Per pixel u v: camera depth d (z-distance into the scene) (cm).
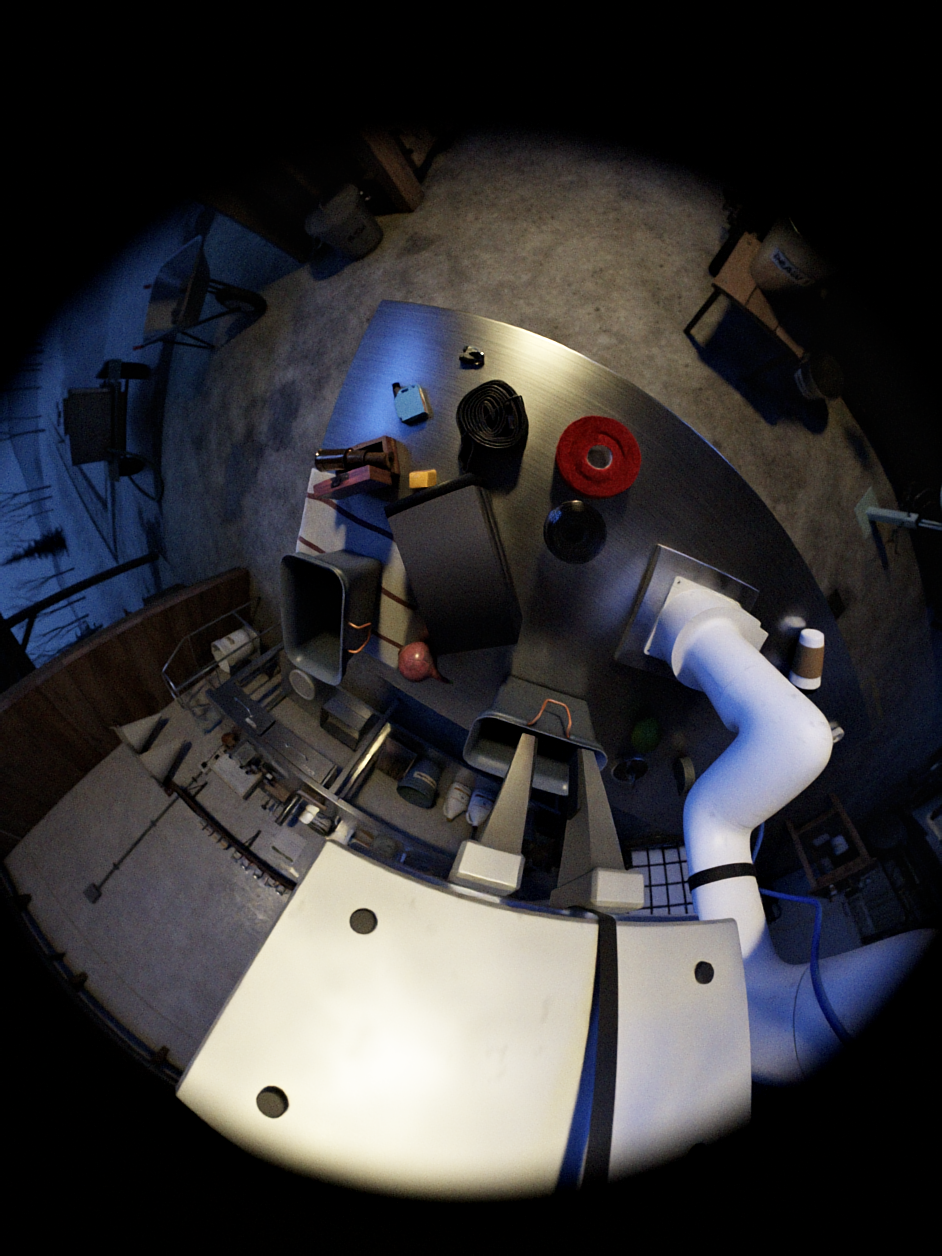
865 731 24.8
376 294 58.1
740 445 59.3
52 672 41.8
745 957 6.2
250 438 113.2
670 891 149.9
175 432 117.0
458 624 35.8
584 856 7.0
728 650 20.8
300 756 122.9
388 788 198.6
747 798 13.4
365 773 198.4
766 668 16.2
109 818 64.1
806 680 25.0
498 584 31.6
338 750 200.7
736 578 28.1
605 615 38.3
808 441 41.5
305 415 101.2
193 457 128.4
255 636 157.5
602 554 34.0
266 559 161.1
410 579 34.2
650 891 157.9
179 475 141.5
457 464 33.0
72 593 110.0
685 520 27.5
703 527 26.9
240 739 125.2
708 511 25.6
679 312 37.3
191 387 91.8
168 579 232.6
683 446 22.6
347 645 42.5
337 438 34.1
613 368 62.7
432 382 26.8
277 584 169.9
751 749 14.1
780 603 26.4
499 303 56.4
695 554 29.2
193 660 152.2
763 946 6.2
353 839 141.8
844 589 60.3
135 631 92.2
